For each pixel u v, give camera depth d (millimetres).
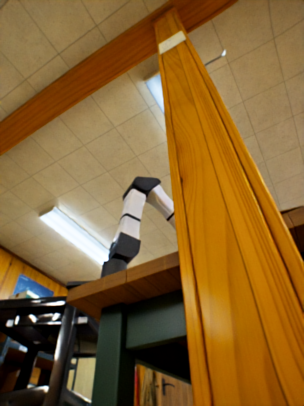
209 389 204
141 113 1934
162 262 501
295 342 194
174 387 2678
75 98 1720
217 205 323
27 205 2560
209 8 1387
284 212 474
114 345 510
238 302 236
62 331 1140
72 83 1651
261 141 2121
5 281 2876
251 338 212
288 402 178
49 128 1999
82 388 3219
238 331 220
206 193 346
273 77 1767
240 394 191
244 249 267
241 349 210
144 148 2141
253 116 1969
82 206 2586
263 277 239
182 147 448
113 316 556
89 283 569
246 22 1539
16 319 1262
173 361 697
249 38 1598
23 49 1610
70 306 1222
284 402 178
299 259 232
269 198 290
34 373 2371
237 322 226
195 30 1564
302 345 191
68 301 568
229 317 232
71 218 2703
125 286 527
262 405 182
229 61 1694
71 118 1948
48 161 2209
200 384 209
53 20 1511
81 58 1661
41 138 2056
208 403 198
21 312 1287
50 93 1690
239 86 1810
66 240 2952
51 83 1728
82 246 2917
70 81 1642
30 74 1716
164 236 2945
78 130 2017
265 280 236
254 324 217
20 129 1861
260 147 2160
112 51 1528
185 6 1379
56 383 993
